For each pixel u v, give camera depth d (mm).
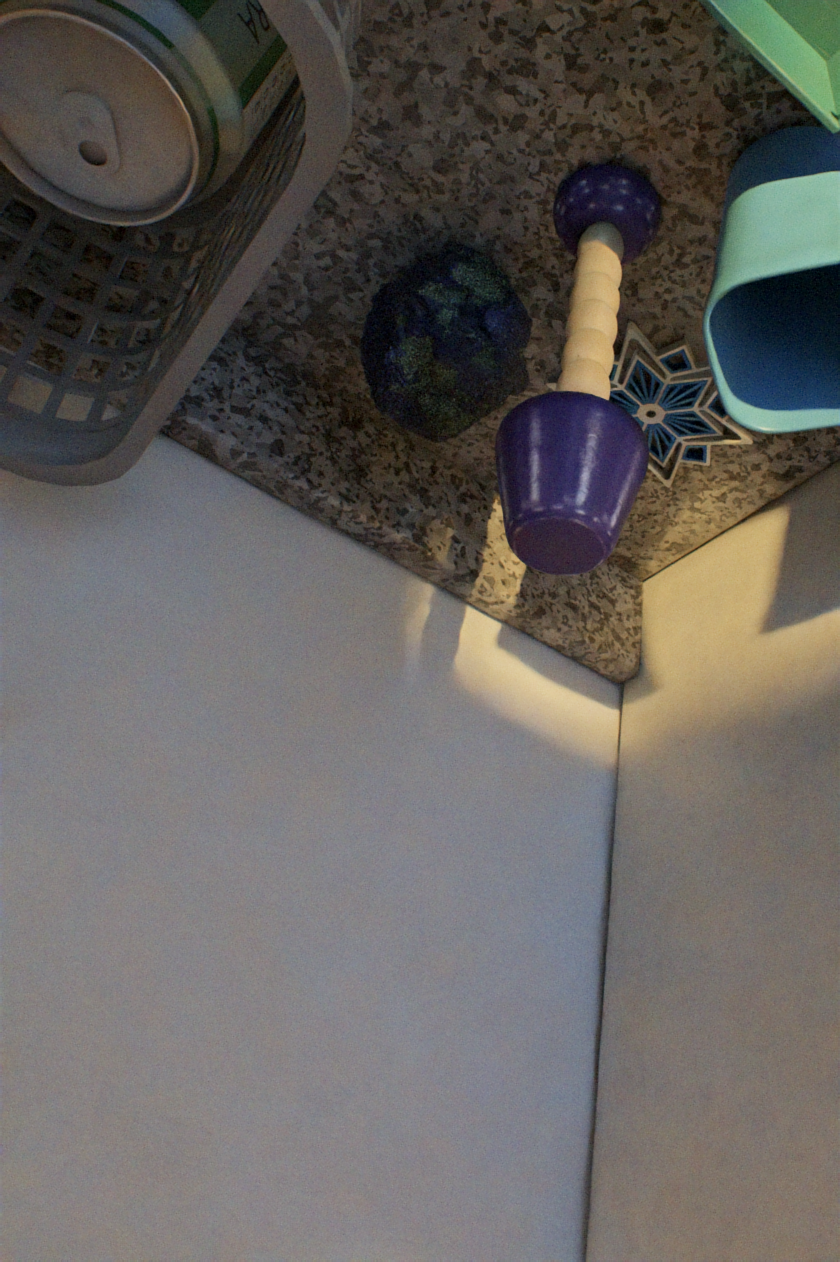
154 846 333
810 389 328
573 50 339
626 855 446
